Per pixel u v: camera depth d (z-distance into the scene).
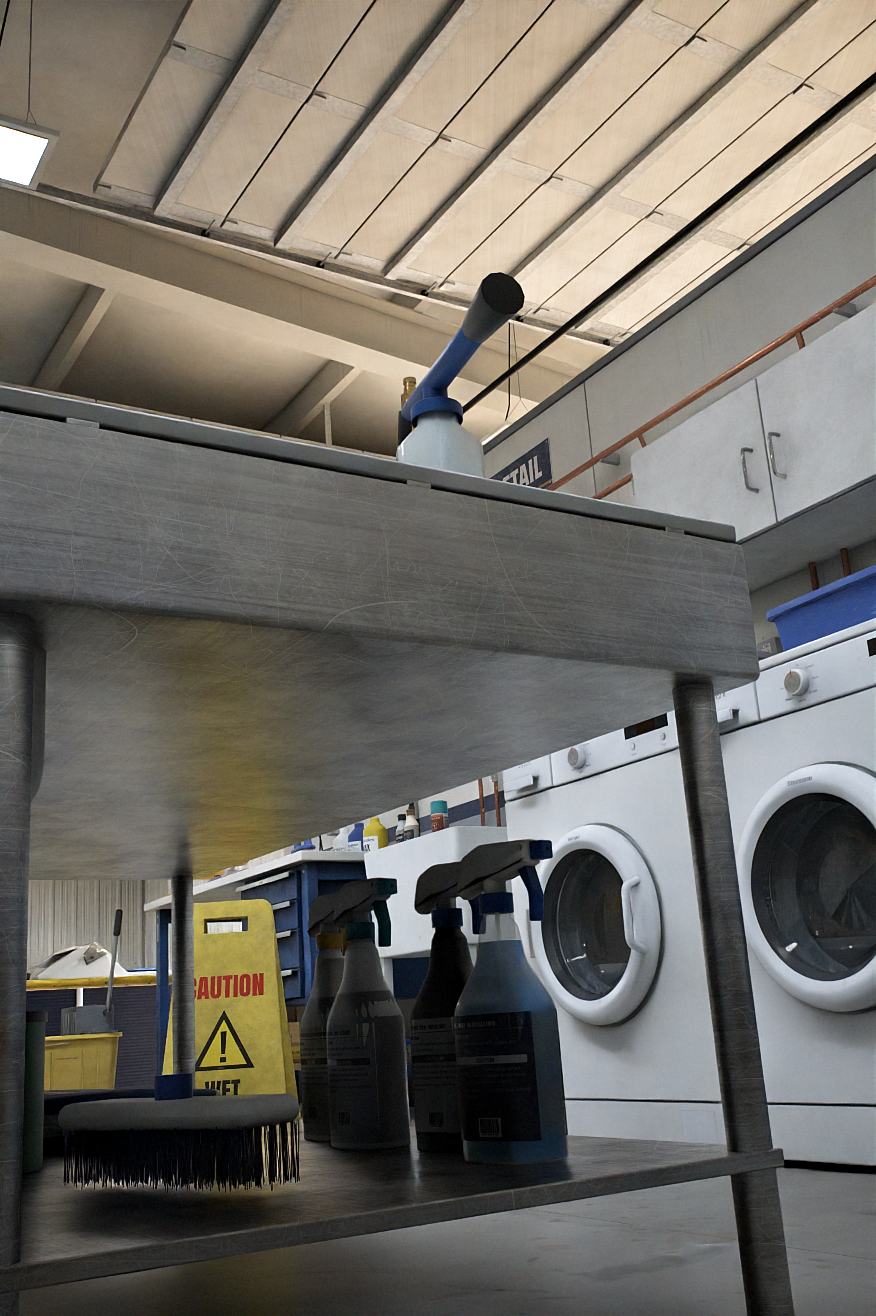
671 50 4.851
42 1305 1.608
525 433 4.695
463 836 3.752
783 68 4.985
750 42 4.838
